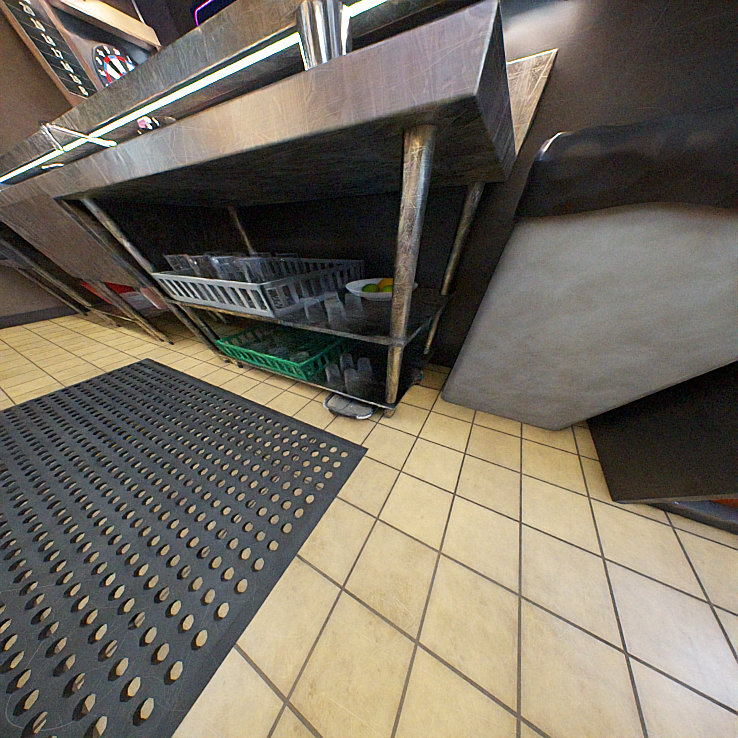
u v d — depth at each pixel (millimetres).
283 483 558
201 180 359
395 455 622
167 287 636
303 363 683
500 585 393
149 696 302
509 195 479
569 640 339
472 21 127
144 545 449
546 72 333
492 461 598
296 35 375
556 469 574
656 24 293
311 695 305
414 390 867
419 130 188
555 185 266
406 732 281
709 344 335
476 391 675
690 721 282
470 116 175
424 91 154
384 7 341
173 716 291
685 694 298
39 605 379
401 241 266
